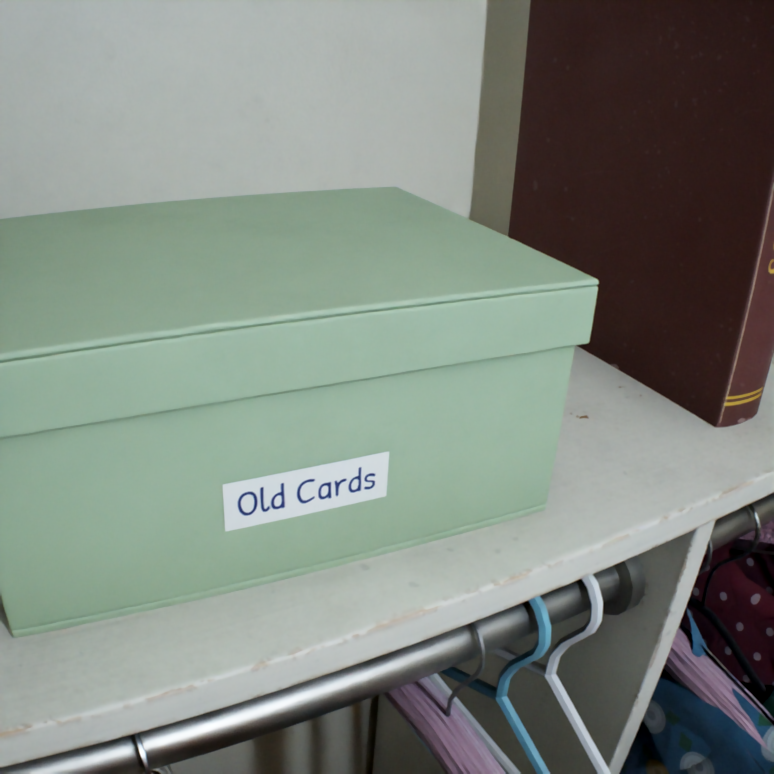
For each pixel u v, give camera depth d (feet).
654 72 1.500
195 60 1.696
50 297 0.908
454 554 1.141
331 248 1.134
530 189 1.940
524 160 1.939
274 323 0.883
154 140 1.732
